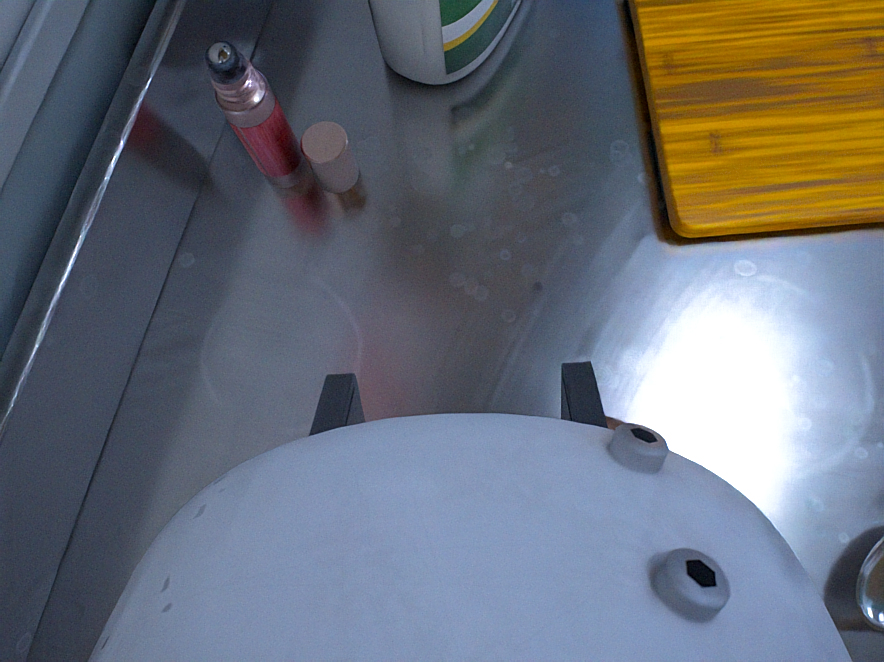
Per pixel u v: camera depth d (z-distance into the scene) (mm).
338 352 275
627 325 269
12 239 227
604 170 288
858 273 268
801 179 265
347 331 277
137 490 266
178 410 274
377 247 286
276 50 317
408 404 267
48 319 224
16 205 225
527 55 306
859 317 263
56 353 231
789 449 251
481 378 268
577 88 300
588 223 282
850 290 266
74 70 237
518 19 312
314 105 308
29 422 225
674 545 54
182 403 274
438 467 59
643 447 60
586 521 54
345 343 276
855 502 245
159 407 275
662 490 60
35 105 219
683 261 274
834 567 239
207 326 282
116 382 270
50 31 218
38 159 230
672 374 262
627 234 279
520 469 59
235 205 297
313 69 313
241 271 288
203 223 296
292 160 281
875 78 274
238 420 271
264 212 295
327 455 64
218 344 280
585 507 56
